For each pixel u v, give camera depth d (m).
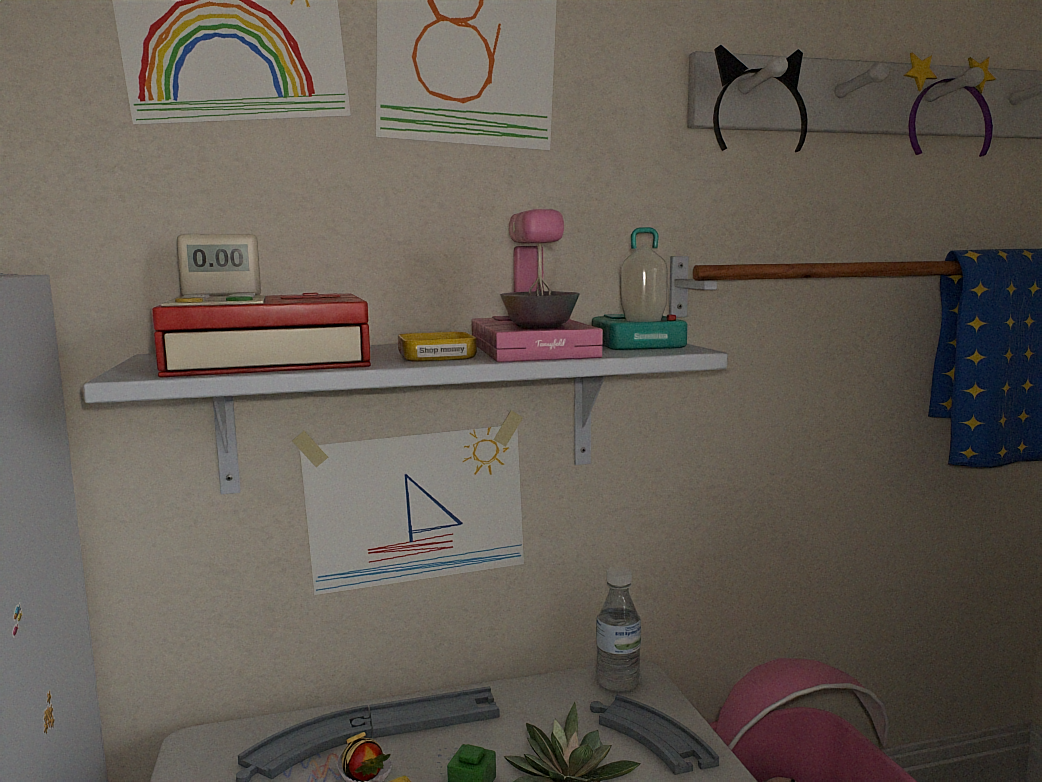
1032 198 1.169
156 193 0.871
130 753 0.965
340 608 1.003
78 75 0.833
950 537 1.236
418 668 1.044
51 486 0.807
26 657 0.715
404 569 1.014
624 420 1.060
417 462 0.995
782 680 0.981
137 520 0.923
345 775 0.841
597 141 0.987
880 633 1.232
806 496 1.155
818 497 1.160
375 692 1.034
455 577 1.036
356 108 0.909
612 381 1.046
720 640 1.158
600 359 0.808
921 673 1.267
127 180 0.861
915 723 1.281
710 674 1.163
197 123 0.870
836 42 1.048
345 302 0.754
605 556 1.087
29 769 0.707
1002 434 1.089
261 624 0.980
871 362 1.145
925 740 1.290
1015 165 1.152
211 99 0.868
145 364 0.805
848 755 1.087
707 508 1.115
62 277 0.861
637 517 1.089
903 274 1.039
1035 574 1.294
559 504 1.056
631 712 0.944
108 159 0.853
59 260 0.857
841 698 1.234
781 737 1.128
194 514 0.938
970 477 1.226
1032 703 1.339
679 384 1.072
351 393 0.961
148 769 0.974
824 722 1.124
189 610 0.955
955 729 1.306
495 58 0.938
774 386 1.110
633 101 0.991
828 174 1.077
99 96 0.841
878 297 1.130
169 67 0.852
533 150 0.969
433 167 0.942
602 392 1.045
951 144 1.118
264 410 0.939
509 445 1.023
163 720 0.969
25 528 0.731
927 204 1.125
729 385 1.092
